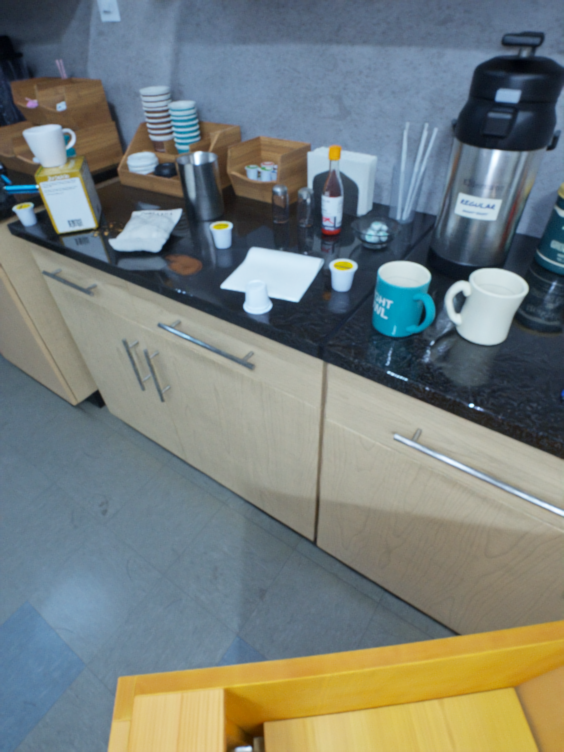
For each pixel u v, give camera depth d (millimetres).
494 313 600
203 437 1228
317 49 941
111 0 1159
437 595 979
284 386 821
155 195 1181
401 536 907
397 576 1040
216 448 1221
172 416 1270
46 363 1534
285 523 1268
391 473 786
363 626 1150
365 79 924
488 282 643
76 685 1062
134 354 1153
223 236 892
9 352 1790
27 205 1044
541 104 576
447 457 621
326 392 789
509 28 730
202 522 1399
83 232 1009
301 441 912
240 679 384
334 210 902
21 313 1347
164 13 1099
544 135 603
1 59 1351
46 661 1104
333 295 759
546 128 596
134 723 360
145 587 1247
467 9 748
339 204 897
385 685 476
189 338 848
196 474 1541
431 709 643
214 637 1142
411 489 780
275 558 1302
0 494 1499
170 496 1476
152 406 1319
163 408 1273
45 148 919
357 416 740
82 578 1270
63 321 1488
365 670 386
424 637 1124
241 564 1291
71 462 1597
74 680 1071
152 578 1266
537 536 658
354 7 848
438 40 803
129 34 1203
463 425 608
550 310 705
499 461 609
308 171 1033
